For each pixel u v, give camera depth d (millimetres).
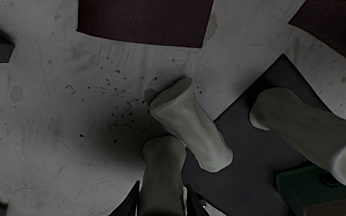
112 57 186
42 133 214
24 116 205
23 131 212
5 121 207
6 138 214
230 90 204
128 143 224
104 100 202
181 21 167
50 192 247
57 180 240
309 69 199
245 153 235
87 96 200
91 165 233
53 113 205
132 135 220
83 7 138
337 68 200
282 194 242
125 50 184
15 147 219
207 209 270
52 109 204
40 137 216
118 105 205
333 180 208
